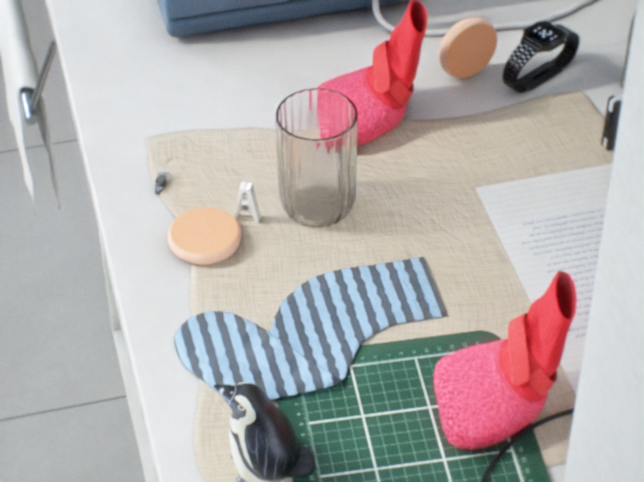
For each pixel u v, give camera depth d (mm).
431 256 1339
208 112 1475
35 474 2319
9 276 2606
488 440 1176
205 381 1240
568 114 1469
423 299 1300
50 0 1602
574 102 1481
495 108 1477
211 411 1220
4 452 2348
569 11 1576
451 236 1356
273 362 1246
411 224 1366
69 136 2855
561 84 1501
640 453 633
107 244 1352
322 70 1519
